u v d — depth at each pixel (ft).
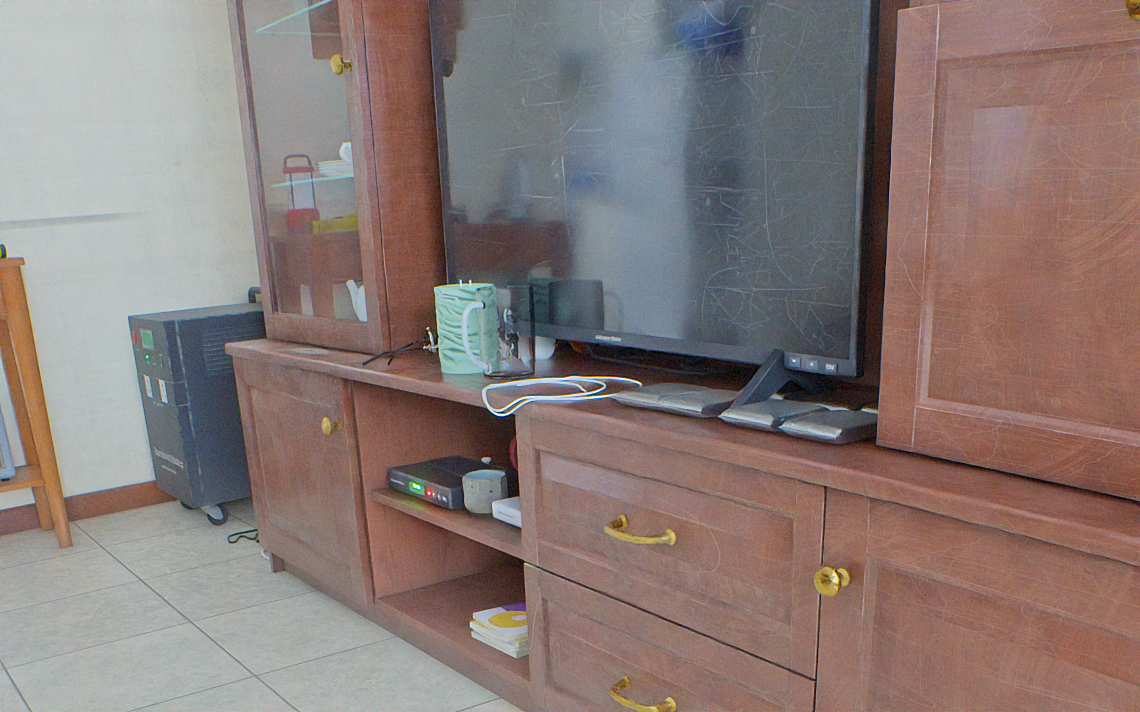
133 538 9.940
